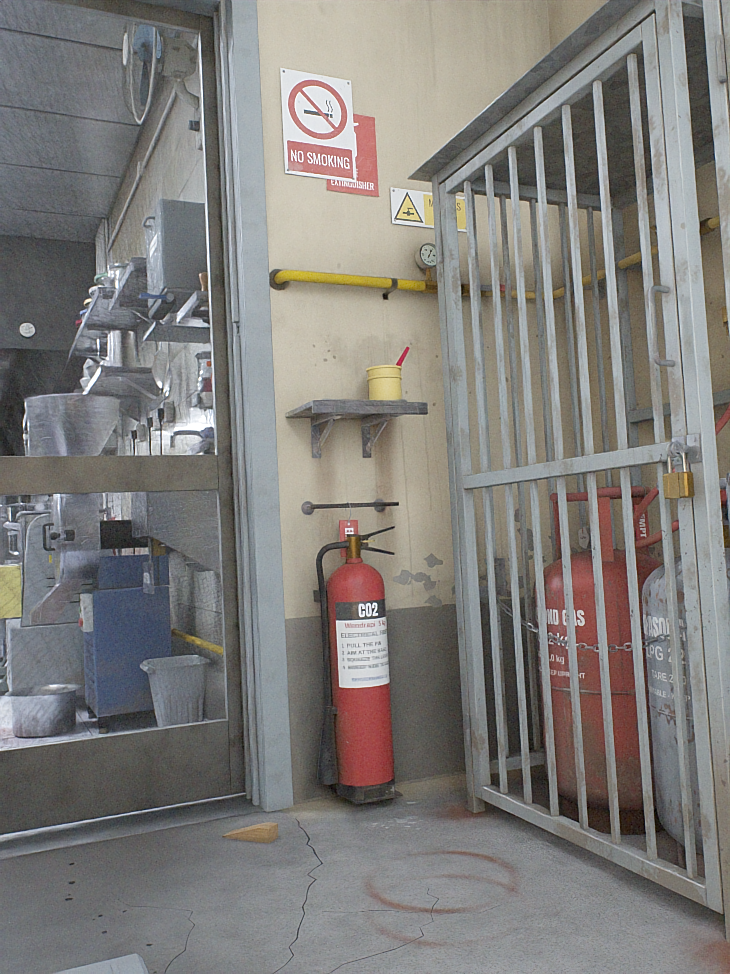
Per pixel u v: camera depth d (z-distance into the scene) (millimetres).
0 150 2059
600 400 2216
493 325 2429
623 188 2210
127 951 1369
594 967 1245
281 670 2081
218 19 2280
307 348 2192
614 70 1509
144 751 2070
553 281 2527
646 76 1412
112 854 1805
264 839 1832
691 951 1277
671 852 1664
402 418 2287
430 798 2083
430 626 2271
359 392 2241
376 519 2232
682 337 1352
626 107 1782
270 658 2073
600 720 1766
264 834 1832
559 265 2541
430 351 2338
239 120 2151
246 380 2118
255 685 2102
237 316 2166
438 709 2261
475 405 2383
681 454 1322
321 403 1978
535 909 1445
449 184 1997
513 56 2533
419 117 2384
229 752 2154
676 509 2163
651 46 1400
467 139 1890
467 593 1961
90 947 1389
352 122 2290
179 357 3460
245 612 2125
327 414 2071
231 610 2184
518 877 1581
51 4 2136
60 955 1367
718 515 1320
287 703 2081
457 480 1992
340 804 2072
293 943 1367
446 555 2308
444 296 2031
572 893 1500
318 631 2143
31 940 1426
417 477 2291
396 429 2277
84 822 2022
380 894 1538
